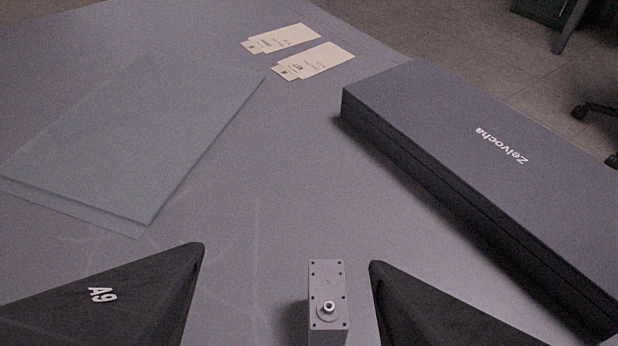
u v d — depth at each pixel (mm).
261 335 221
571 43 2091
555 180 265
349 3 2387
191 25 502
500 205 248
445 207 292
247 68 428
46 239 263
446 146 288
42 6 1682
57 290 61
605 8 2280
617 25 2268
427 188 301
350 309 234
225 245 264
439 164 278
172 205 288
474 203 264
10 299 232
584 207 248
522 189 258
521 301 239
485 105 327
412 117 312
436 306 77
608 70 1893
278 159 325
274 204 291
